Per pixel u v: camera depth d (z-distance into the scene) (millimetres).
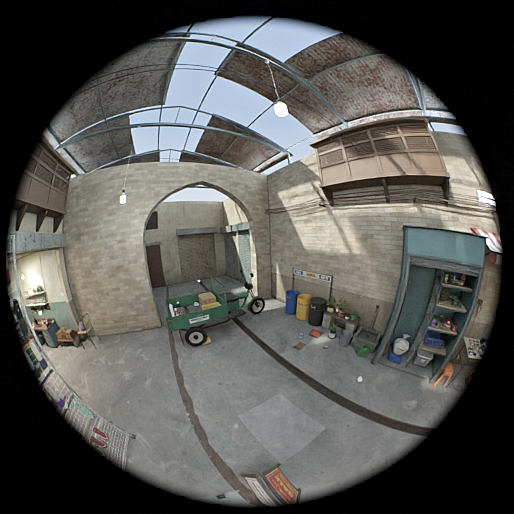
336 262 2849
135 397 939
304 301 3280
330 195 2573
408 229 1084
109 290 2205
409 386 624
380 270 2012
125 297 2468
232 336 2915
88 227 1717
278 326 3233
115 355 1602
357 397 1007
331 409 982
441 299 767
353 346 1922
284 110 694
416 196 1145
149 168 2374
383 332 1892
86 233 1702
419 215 1189
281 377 1755
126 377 1232
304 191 3240
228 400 1341
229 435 771
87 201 1559
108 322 2148
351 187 2153
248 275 6169
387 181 1443
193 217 6821
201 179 3185
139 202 2437
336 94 1014
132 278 2565
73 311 1372
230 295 3364
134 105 870
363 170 1633
